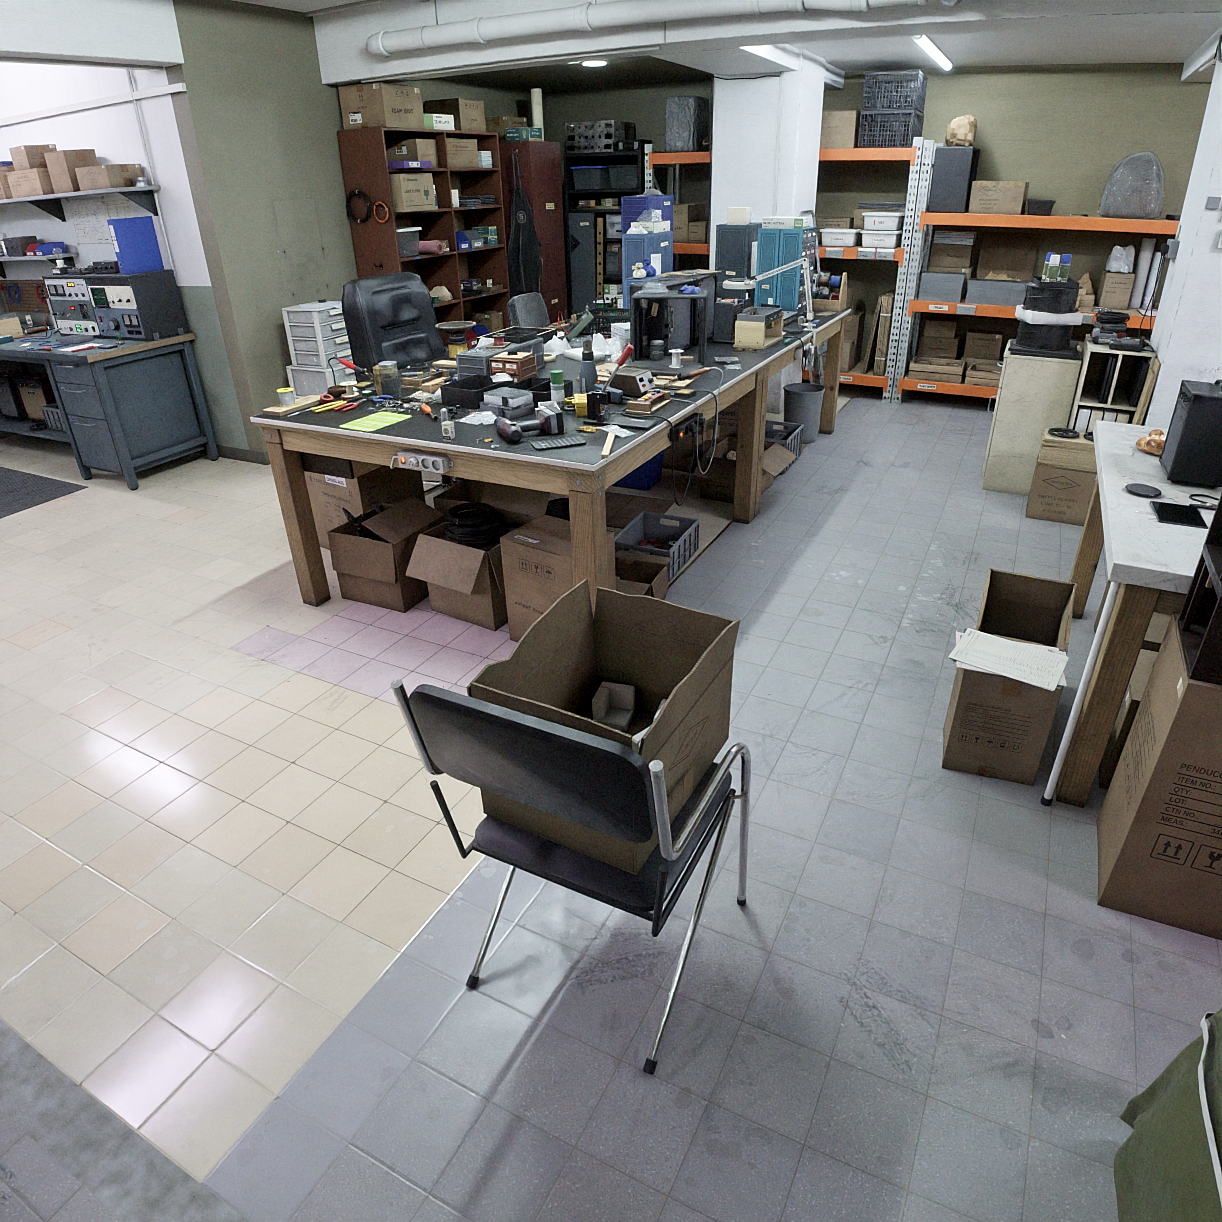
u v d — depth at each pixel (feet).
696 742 5.484
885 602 11.091
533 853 5.173
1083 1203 4.438
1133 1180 4.104
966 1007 5.635
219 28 13.939
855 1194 4.566
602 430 9.056
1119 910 6.319
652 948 6.184
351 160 16.931
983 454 16.835
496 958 6.127
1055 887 6.576
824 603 11.103
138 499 15.529
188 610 11.318
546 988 5.885
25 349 15.553
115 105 14.637
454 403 10.156
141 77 14.037
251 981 5.946
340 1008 5.747
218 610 11.299
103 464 16.108
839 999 5.739
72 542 13.678
